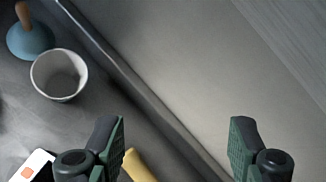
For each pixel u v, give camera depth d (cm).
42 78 52.4
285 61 26.9
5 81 53.7
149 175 56.3
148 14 37.9
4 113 52.6
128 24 43.7
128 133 60.0
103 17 48.2
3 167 51.0
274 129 35.9
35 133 53.8
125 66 54.3
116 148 14.6
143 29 41.5
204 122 49.0
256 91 33.1
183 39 36.2
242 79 33.4
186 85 44.2
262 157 13.1
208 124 48.4
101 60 57.2
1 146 51.5
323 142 31.1
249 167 12.7
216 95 40.0
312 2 21.2
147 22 39.4
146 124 61.8
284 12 23.4
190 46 36.2
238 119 15.9
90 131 57.4
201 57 36.2
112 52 53.9
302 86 27.6
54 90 55.9
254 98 34.3
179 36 36.4
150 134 61.7
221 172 57.4
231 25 28.6
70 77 57.4
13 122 52.9
